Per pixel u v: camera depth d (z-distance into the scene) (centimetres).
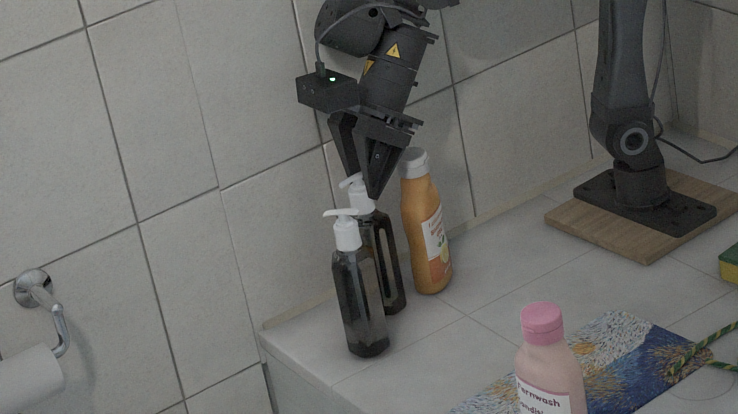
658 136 222.4
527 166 235.0
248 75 208.0
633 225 221.4
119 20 197.0
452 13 221.3
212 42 204.1
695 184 227.7
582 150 239.5
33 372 193.1
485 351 205.1
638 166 218.5
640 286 211.1
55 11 192.6
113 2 196.0
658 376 193.7
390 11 204.7
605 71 215.9
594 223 223.8
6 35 190.3
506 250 224.9
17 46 191.4
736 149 236.0
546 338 171.3
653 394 190.9
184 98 204.3
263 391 222.3
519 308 212.0
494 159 231.7
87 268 203.9
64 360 205.7
